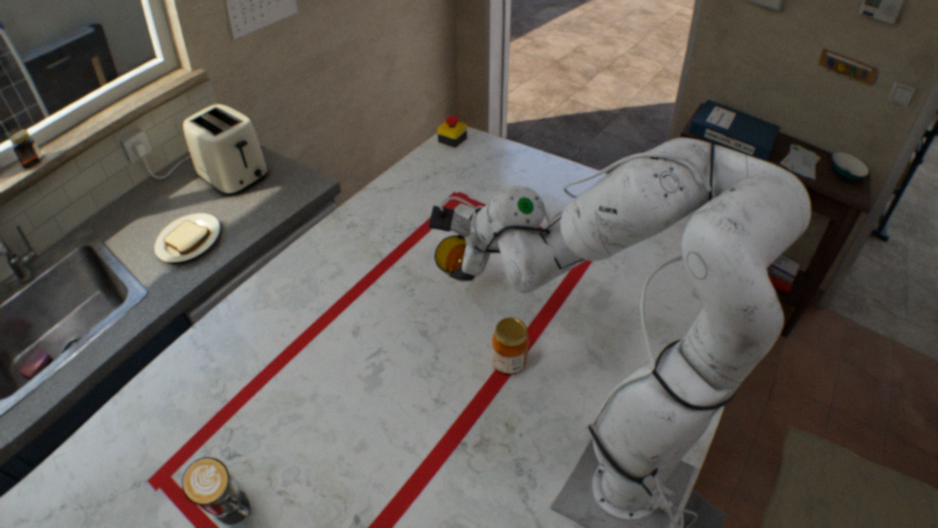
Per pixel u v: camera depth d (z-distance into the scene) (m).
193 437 0.919
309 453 0.910
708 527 1.586
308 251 1.307
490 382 1.025
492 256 1.285
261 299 1.189
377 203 1.444
